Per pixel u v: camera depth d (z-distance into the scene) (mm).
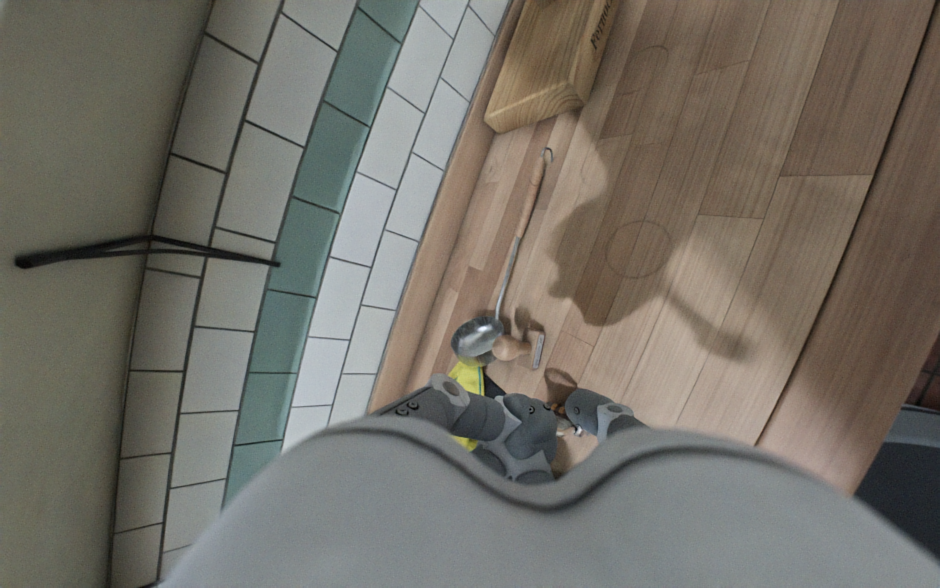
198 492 355
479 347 359
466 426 84
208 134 264
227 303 322
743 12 201
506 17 434
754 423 152
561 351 281
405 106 389
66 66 127
